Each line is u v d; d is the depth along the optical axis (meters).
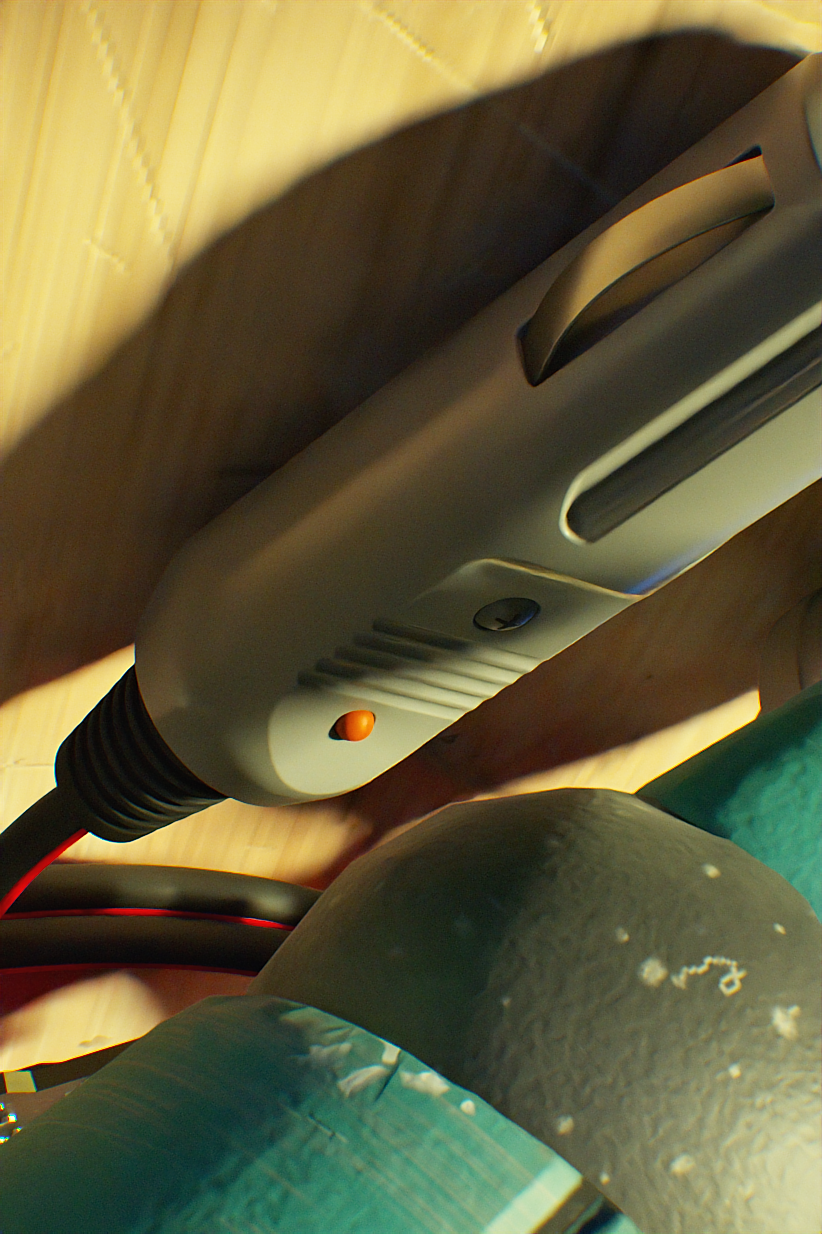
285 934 0.242
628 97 0.174
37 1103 0.231
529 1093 0.083
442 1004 0.085
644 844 0.089
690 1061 0.085
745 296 0.163
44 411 0.190
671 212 0.165
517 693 0.236
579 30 0.168
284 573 0.188
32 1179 0.082
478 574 0.181
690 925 0.086
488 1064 0.084
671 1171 0.084
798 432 0.168
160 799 0.207
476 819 0.091
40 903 0.235
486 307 0.182
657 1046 0.085
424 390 0.181
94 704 0.225
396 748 0.199
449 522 0.179
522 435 0.174
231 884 0.241
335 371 0.193
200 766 0.198
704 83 0.174
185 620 0.194
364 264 0.183
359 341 0.190
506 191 0.180
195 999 0.277
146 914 0.238
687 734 0.249
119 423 0.193
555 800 0.092
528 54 0.169
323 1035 0.084
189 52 0.163
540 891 0.087
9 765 0.231
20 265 0.177
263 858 0.254
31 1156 0.083
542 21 0.167
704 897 0.087
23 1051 0.280
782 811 0.091
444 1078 0.083
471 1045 0.084
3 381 0.187
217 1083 0.083
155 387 0.190
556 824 0.090
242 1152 0.080
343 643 0.186
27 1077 0.224
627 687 0.239
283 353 0.190
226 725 0.193
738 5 0.169
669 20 0.169
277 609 0.188
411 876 0.089
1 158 0.168
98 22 0.160
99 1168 0.081
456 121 0.173
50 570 0.207
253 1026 0.085
